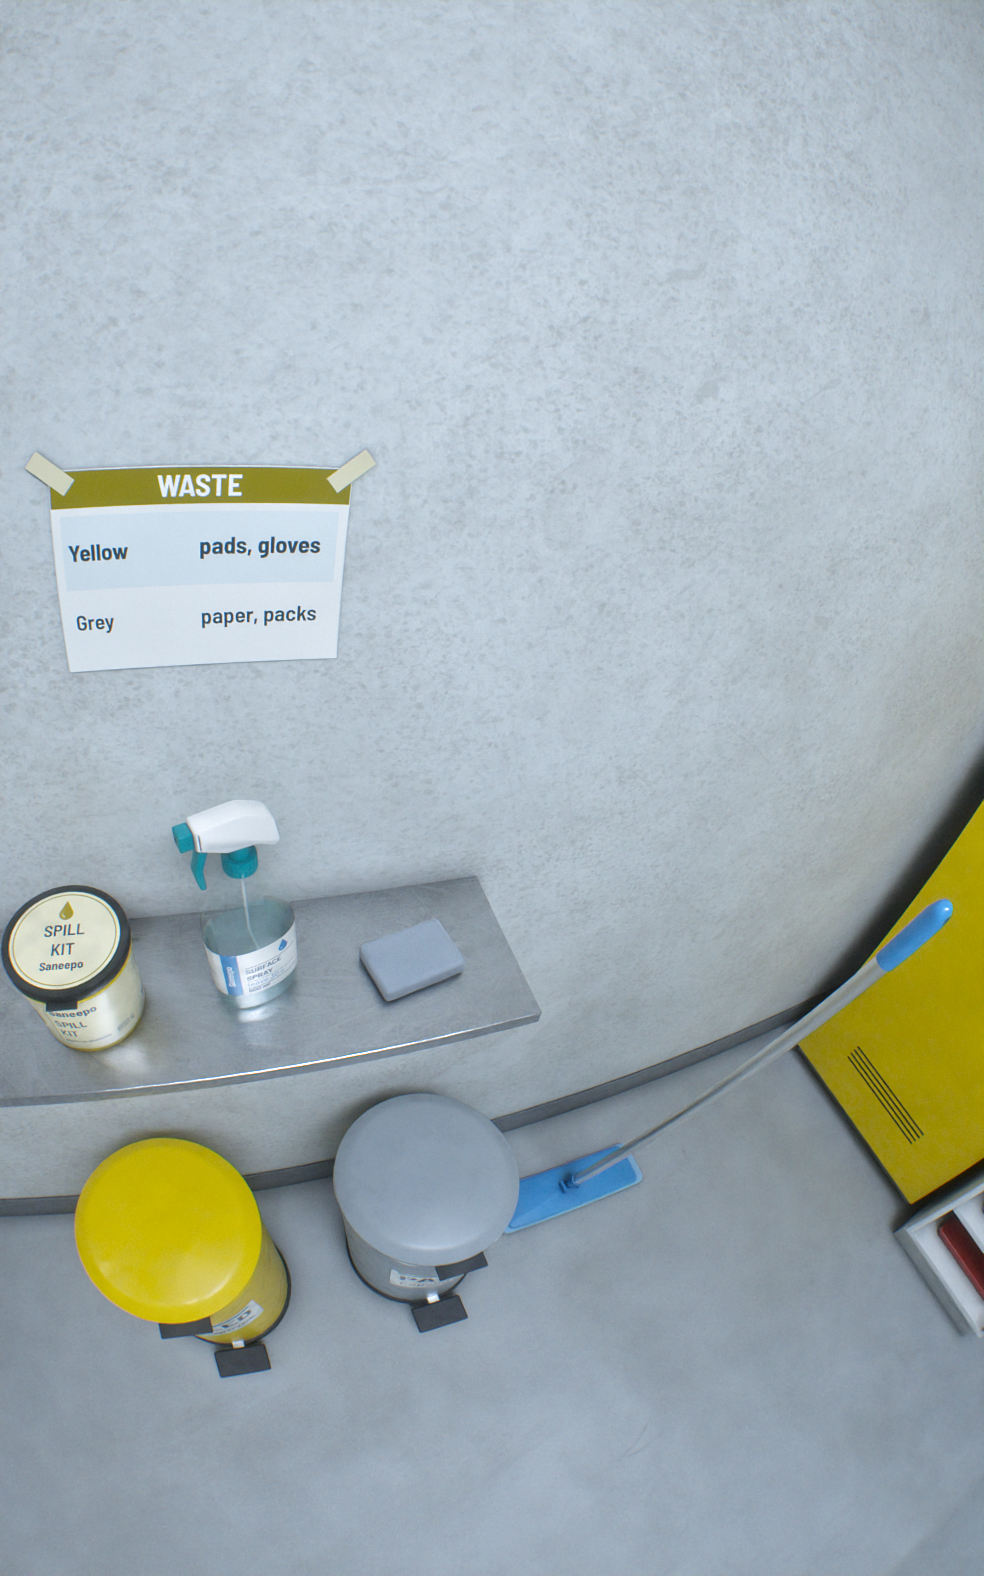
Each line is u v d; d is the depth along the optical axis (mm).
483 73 309
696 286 476
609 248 431
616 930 1062
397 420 461
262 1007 598
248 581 486
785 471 638
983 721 1252
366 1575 561
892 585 829
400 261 385
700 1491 791
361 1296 1073
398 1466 778
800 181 434
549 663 669
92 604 434
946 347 611
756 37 331
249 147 291
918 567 831
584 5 288
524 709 693
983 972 1247
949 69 372
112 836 564
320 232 350
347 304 391
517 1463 824
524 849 833
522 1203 1322
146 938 618
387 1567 585
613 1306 1157
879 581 812
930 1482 748
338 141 312
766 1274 1253
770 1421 931
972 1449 802
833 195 451
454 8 268
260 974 570
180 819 590
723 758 895
